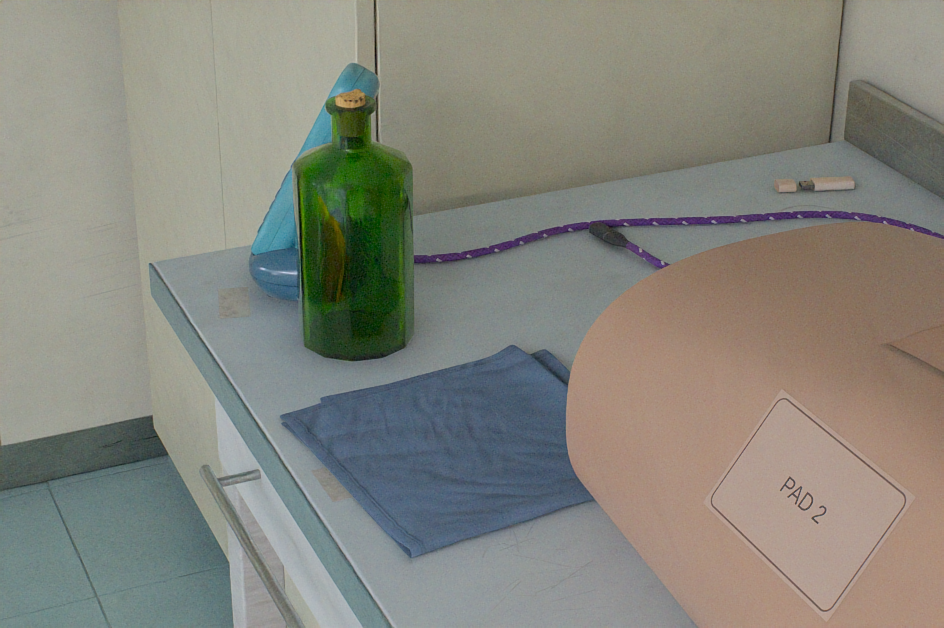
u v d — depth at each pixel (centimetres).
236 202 201.3
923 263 107.9
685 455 100.0
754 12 170.8
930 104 165.7
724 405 99.3
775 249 112.6
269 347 138.4
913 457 88.0
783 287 106.0
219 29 194.7
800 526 91.5
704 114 173.4
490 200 167.6
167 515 264.7
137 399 273.3
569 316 143.2
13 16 241.1
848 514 89.5
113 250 261.3
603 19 164.4
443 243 155.0
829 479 91.3
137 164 245.1
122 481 272.7
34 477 271.5
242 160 195.8
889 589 85.7
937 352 94.9
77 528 261.6
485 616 108.7
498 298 145.9
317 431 126.8
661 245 154.9
